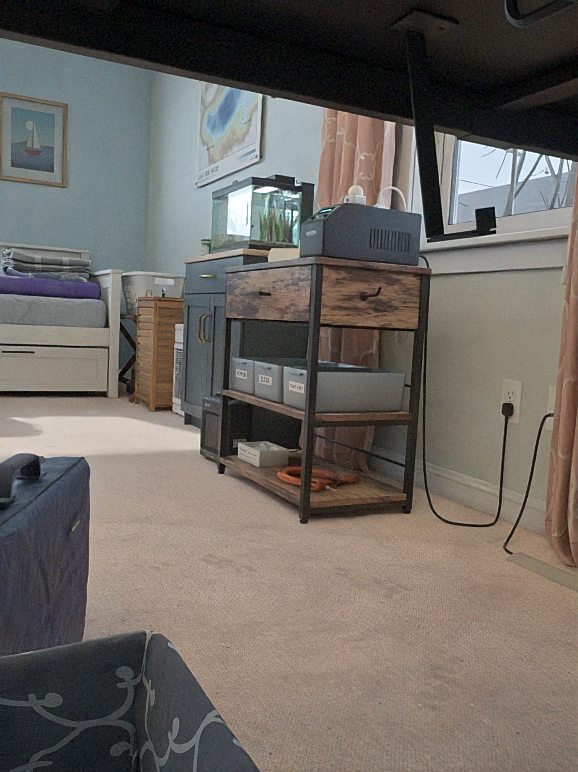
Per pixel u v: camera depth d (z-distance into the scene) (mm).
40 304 3868
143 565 1390
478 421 1979
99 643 491
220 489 2039
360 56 605
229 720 870
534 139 717
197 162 4041
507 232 2005
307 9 520
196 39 548
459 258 2031
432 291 2163
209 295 2872
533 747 848
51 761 469
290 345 2684
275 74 581
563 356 1605
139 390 3797
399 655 1067
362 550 1555
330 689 957
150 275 3912
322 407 1752
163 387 3609
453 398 2074
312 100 606
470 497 1989
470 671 1029
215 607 1207
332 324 1732
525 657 1082
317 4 511
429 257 2155
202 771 390
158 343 3571
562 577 1423
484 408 1957
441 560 1516
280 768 782
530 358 1806
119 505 1813
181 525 1669
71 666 479
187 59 547
